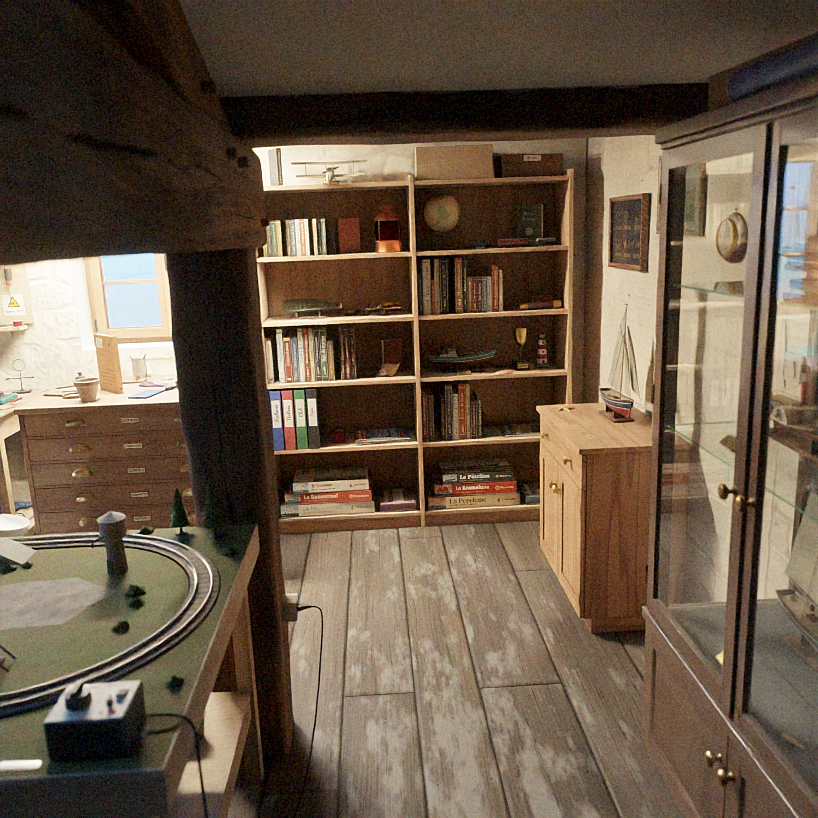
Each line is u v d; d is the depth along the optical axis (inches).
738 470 59.51
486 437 159.85
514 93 75.86
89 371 162.83
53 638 60.80
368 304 156.07
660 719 80.27
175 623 61.89
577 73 73.72
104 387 147.09
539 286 162.64
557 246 149.61
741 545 59.84
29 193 25.71
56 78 28.13
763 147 53.50
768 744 57.71
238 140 70.08
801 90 48.07
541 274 162.11
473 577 137.21
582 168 158.66
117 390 143.22
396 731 95.65
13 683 54.75
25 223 25.44
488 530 158.25
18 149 25.00
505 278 161.91
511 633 117.76
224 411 81.53
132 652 57.74
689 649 71.55
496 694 102.51
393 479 170.50
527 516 162.40
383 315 155.19
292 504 159.58
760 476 57.17
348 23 64.54
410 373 159.69
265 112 74.99
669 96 76.61
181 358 80.24
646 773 86.71
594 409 132.45
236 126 75.12
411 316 151.40
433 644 115.53
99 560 75.41
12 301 158.05
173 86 55.84
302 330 152.44
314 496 159.24
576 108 76.43
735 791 63.31
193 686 53.53
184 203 47.15
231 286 78.78
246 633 83.48
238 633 83.44
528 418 168.94
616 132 80.61
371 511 160.71
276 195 155.90
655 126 78.11
